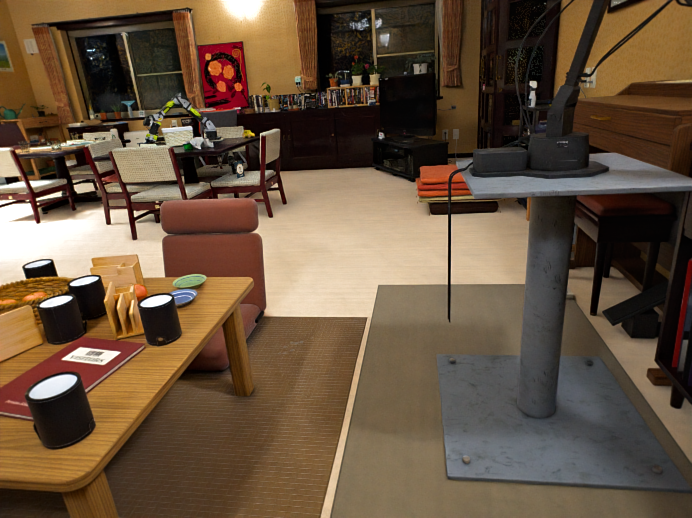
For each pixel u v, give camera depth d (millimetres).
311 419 1358
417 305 2004
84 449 760
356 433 1288
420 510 1042
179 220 1945
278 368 1623
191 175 3791
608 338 1663
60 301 1142
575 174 989
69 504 784
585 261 2271
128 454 1278
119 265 1366
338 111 5426
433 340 1723
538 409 1267
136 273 1370
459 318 1868
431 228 3069
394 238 2924
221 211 1908
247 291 1359
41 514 1111
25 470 726
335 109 5422
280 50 5670
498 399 1363
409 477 1131
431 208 3343
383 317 1922
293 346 1757
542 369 1222
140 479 1190
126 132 6112
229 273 1952
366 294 2161
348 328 1858
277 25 5575
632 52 2352
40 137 6148
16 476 715
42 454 756
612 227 1676
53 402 736
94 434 793
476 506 1042
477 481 1106
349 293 2185
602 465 1111
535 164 1058
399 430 1287
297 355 1694
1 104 5864
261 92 5882
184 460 1241
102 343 1070
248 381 1477
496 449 1181
